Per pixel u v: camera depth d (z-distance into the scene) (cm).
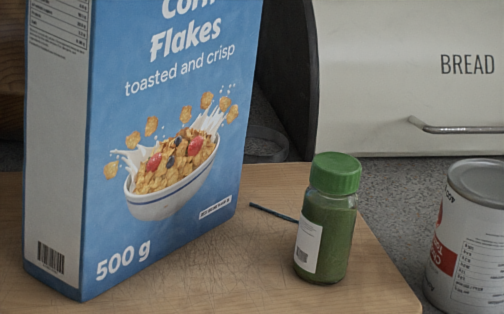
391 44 108.8
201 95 82.4
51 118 75.0
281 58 115.1
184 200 86.0
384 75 108.2
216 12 80.0
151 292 82.4
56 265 80.1
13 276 82.3
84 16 69.9
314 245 83.9
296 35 109.9
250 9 83.6
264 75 121.6
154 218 83.4
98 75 71.7
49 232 79.3
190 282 84.1
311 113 106.3
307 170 102.7
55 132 75.3
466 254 84.7
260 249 89.5
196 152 84.8
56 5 71.2
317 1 108.7
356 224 94.8
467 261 84.9
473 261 84.7
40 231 80.0
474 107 111.0
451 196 84.6
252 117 116.3
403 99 108.9
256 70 124.9
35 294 80.6
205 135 84.9
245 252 88.8
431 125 106.7
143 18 73.3
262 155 106.1
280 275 86.4
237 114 87.7
